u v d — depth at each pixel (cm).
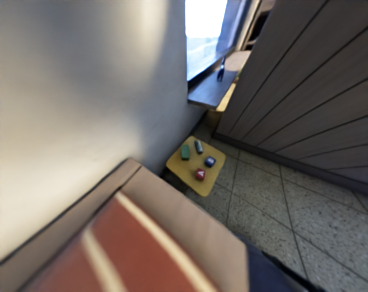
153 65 24.6
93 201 20.8
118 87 19.6
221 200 55.3
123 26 17.5
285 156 63.3
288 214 52.1
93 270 12.4
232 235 16.9
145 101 26.7
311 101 39.3
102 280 12.0
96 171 22.8
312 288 21.9
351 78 33.3
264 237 46.8
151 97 28.0
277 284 25.5
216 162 41.6
